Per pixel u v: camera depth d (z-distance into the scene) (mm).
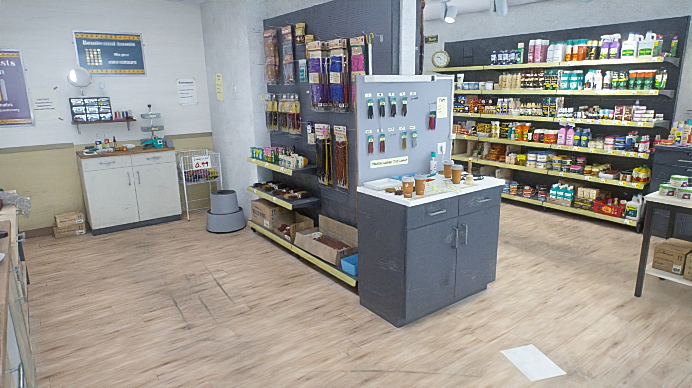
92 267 3817
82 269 3779
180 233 4664
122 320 2938
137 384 2302
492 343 2610
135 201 4740
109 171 4538
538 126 5525
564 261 3774
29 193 4523
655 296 3140
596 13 4883
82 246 4328
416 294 2725
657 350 2515
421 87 3055
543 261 3783
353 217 3597
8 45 4210
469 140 6039
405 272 2642
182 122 5291
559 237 4354
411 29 2956
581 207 4830
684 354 2475
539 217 5005
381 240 2779
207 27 5085
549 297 3152
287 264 3810
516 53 5400
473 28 6196
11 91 4281
